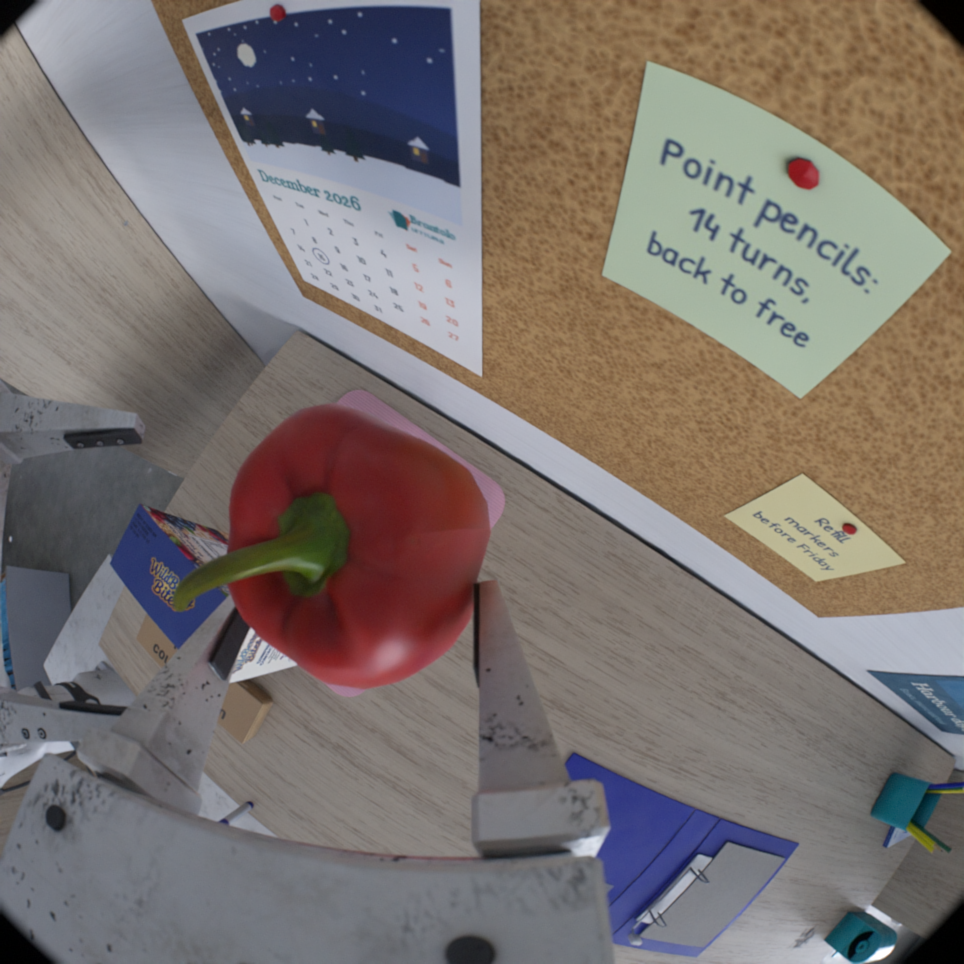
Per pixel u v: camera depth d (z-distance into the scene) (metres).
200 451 0.982
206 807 0.480
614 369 0.225
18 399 0.091
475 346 0.298
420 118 0.137
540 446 0.415
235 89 0.151
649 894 0.322
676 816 0.356
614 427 0.279
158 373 0.736
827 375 0.128
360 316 0.371
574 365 0.246
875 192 0.061
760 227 0.101
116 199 0.426
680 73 0.072
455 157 0.150
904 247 0.066
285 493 0.118
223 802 0.486
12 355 0.387
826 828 0.317
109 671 0.536
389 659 0.100
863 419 0.128
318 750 0.398
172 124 0.218
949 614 0.160
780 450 0.184
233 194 0.294
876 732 0.352
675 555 0.439
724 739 0.382
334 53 0.114
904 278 0.073
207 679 0.102
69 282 0.434
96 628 0.566
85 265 0.447
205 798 0.485
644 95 0.085
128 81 0.167
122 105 0.205
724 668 0.407
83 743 0.061
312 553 0.107
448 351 0.331
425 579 0.103
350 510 0.106
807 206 0.083
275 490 0.117
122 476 1.466
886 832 0.284
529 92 0.105
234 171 0.242
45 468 1.504
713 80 0.068
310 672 0.105
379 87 0.127
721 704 0.395
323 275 0.333
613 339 0.204
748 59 0.056
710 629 0.421
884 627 0.241
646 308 0.171
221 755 0.392
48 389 0.491
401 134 0.150
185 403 0.854
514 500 0.469
